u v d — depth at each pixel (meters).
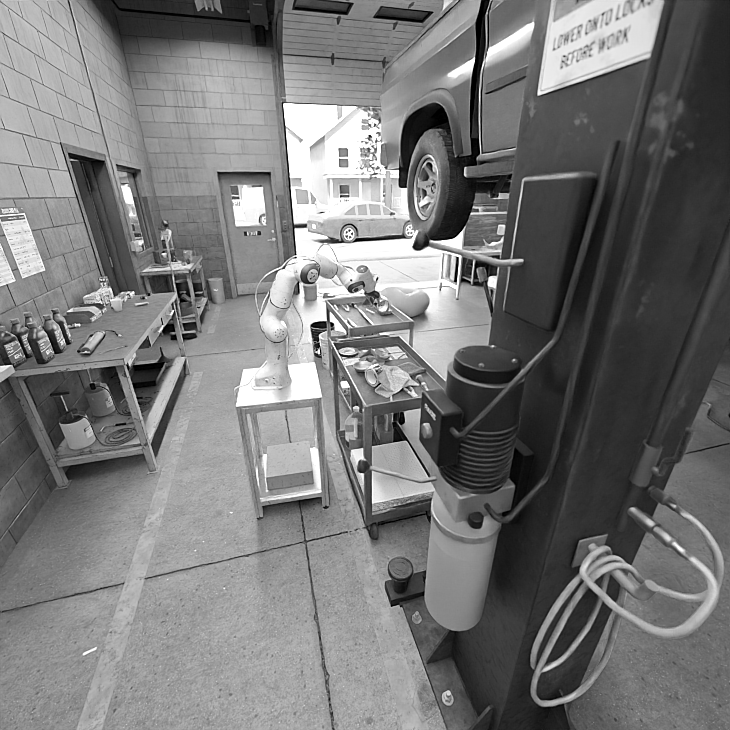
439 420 0.772
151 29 5.169
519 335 0.861
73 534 2.120
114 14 4.975
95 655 1.559
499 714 1.180
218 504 2.312
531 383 0.841
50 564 1.948
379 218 14.546
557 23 0.656
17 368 2.086
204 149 5.878
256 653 1.559
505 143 1.958
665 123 0.509
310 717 1.366
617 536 0.908
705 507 2.244
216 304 6.549
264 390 2.013
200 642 1.600
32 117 2.736
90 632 1.642
